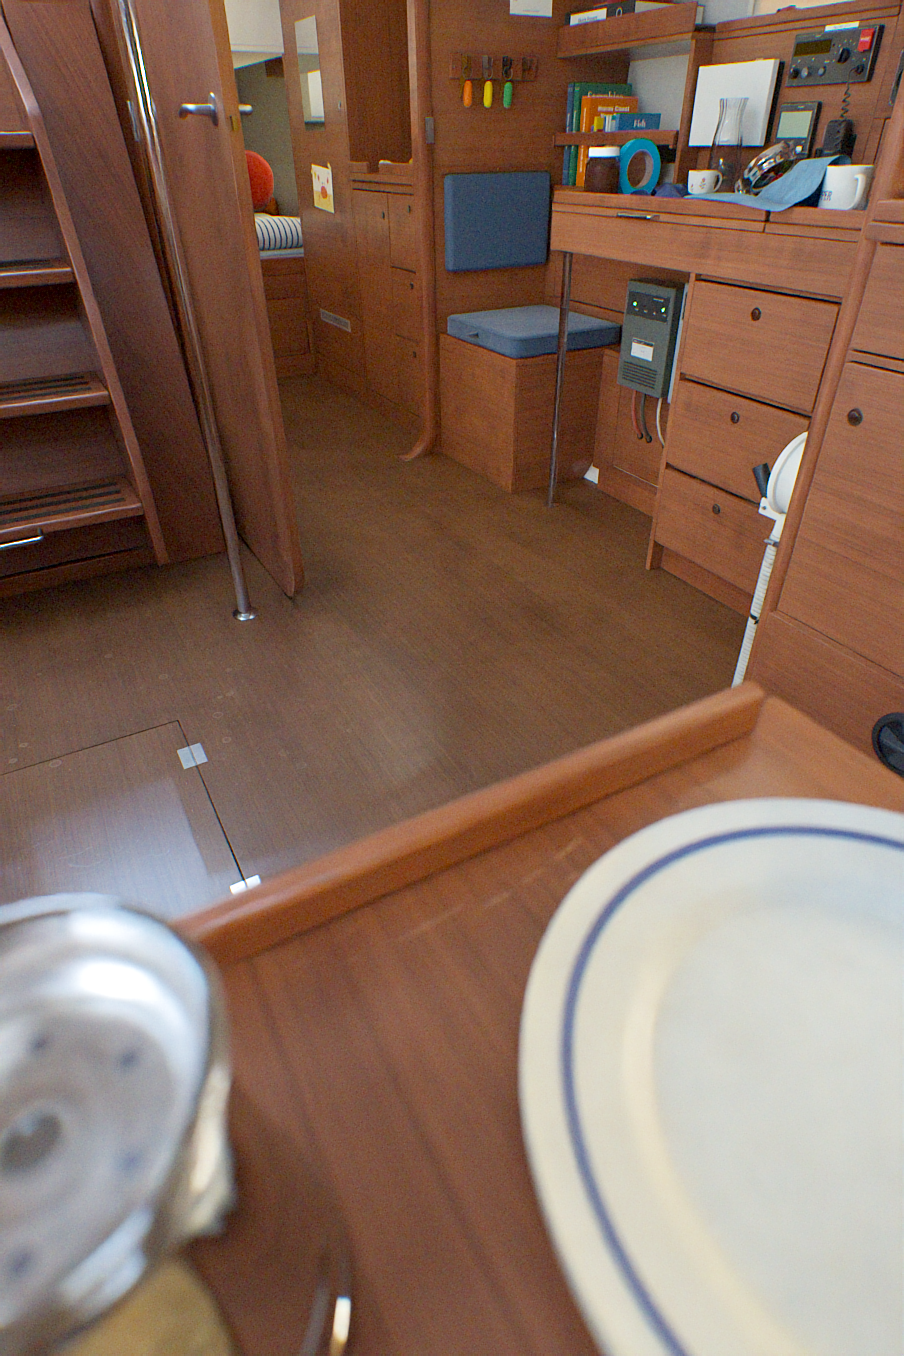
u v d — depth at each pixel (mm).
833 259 1339
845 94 1634
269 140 4603
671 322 1988
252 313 1459
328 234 3146
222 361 1778
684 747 328
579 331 2301
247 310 1482
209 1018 117
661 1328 160
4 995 134
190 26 1292
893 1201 189
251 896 251
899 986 236
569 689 1585
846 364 1085
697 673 1629
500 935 265
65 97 1745
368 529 2251
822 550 1209
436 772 1380
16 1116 123
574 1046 211
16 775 1383
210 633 1780
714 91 1918
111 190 1825
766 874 264
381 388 3130
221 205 1432
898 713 1171
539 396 2326
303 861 1212
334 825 1275
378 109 2748
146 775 1380
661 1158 195
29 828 1276
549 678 1618
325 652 1709
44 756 1426
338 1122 215
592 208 1809
